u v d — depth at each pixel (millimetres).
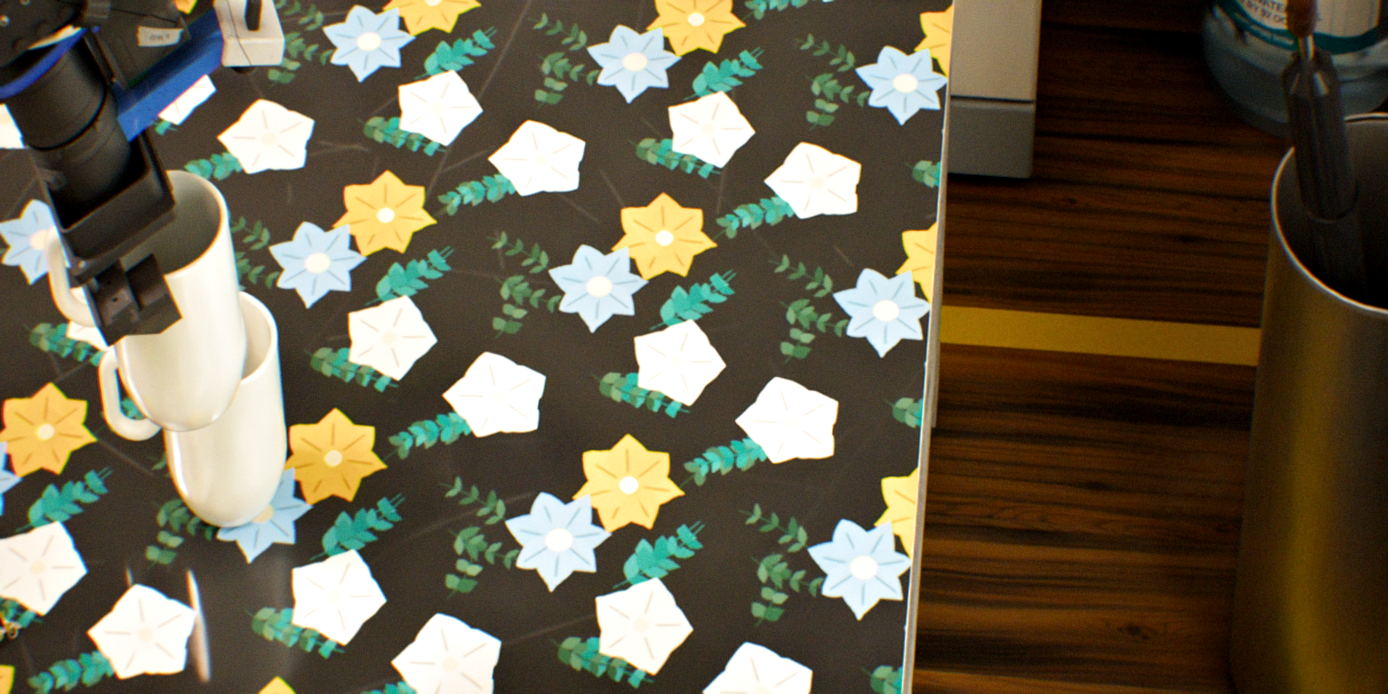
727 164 2594
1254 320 3591
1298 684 3187
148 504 2387
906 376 2457
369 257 2536
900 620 2317
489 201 2572
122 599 2334
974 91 3639
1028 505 3435
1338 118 2775
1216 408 3514
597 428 2428
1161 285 3624
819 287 2513
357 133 2619
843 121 2623
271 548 2361
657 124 2622
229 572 2348
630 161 2597
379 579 2343
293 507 2385
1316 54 2742
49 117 2012
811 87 2647
